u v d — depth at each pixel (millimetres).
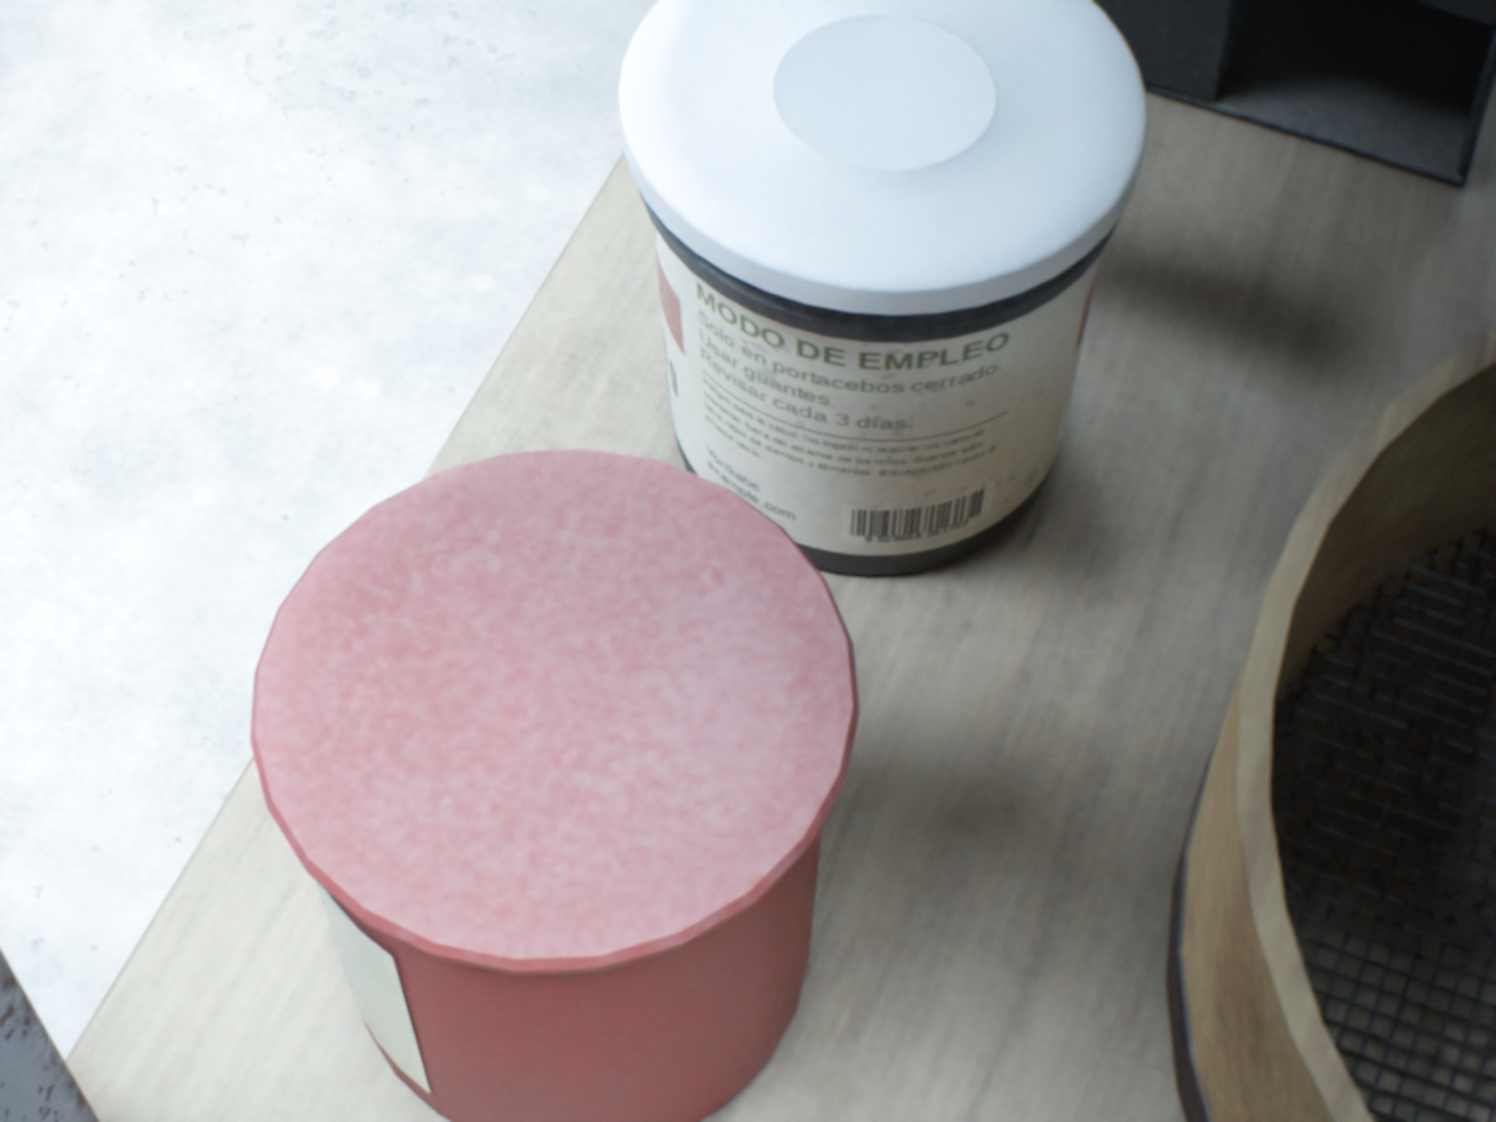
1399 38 705
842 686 464
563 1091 500
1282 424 628
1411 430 518
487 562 495
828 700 463
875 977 550
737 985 484
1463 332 639
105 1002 572
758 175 538
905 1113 529
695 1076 509
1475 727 565
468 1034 486
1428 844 535
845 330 530
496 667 479
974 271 511
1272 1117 454
